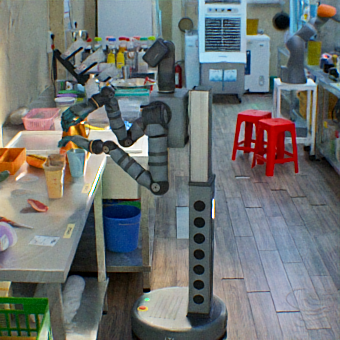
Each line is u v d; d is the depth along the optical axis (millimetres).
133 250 3699
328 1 7013
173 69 2624
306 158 6165
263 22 9999
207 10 8487
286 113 8209
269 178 5561
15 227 2199
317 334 3078
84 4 7636
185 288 3130
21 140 3643
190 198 2708
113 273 3788
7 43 4057
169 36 11081
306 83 5968
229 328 3165
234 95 9413
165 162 2518
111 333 3123
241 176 5639
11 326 2786
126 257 3605
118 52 6232
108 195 3440
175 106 2560
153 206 4382
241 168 5855
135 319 2853
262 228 4457
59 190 2490
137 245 3743
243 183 5433
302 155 6269
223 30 8572
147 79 4978
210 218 2720
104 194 3438
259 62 9349
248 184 5405
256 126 5920
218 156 6248
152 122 2478
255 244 4190
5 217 2292
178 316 2862
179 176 5634
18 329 2610
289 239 4260
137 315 2873
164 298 3028
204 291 2819
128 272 3802
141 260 3567
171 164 5993
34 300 2564
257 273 3772
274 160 5600
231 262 3928
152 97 2573
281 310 3330
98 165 2932
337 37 7131
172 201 5012
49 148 3464
